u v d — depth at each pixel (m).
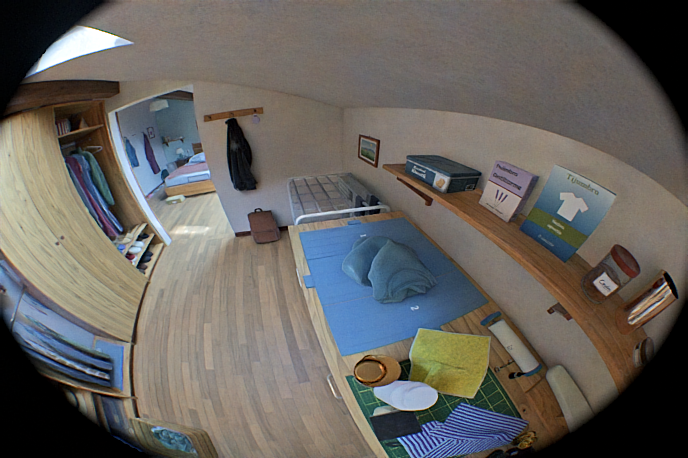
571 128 0.188
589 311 0.126
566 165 0.262
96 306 0.553
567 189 0.224
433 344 0.405
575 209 0.214
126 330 0.708
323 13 0.142
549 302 0.313
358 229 0.903
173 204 2.809
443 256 0.734
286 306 1.343
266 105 1.307
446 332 0.433
